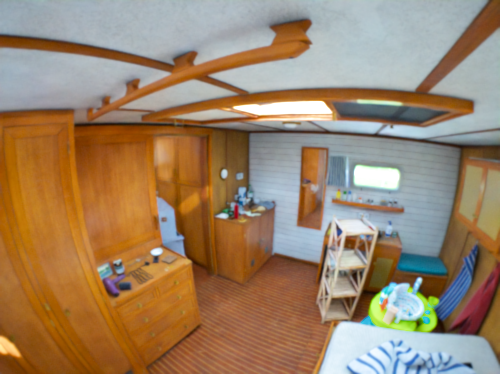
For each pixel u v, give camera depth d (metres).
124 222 1.480
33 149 0.510
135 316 1.102
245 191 3.068
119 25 0.206
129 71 0.405
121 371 0.836
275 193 3.099
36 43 0.153
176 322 1.462
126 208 1.491
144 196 1.646
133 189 1.539
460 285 1.206
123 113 0.980
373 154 2.300
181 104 0.915
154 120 1.217
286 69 0.467
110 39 0.238
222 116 1.356
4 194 0.405
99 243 1.272
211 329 1.748
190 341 1.559
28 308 0.445
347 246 2.229
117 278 1.169
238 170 3.006
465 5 0.093
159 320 1.296
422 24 0.166
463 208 1.329
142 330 1.143
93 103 0.639
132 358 0.934
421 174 2.004
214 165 2.516
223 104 0.813
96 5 0.144
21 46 0.138
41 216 0.562
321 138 2.608
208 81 0.557
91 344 0.703
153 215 1.745
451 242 1.685
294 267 2.938
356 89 0.554
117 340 0.861
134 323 1.092
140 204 1.615
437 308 1.360
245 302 2.195
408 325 1.151
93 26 0.185
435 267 1.713
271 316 1.966
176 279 1.469
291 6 0.205
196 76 0.356
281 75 0.518
